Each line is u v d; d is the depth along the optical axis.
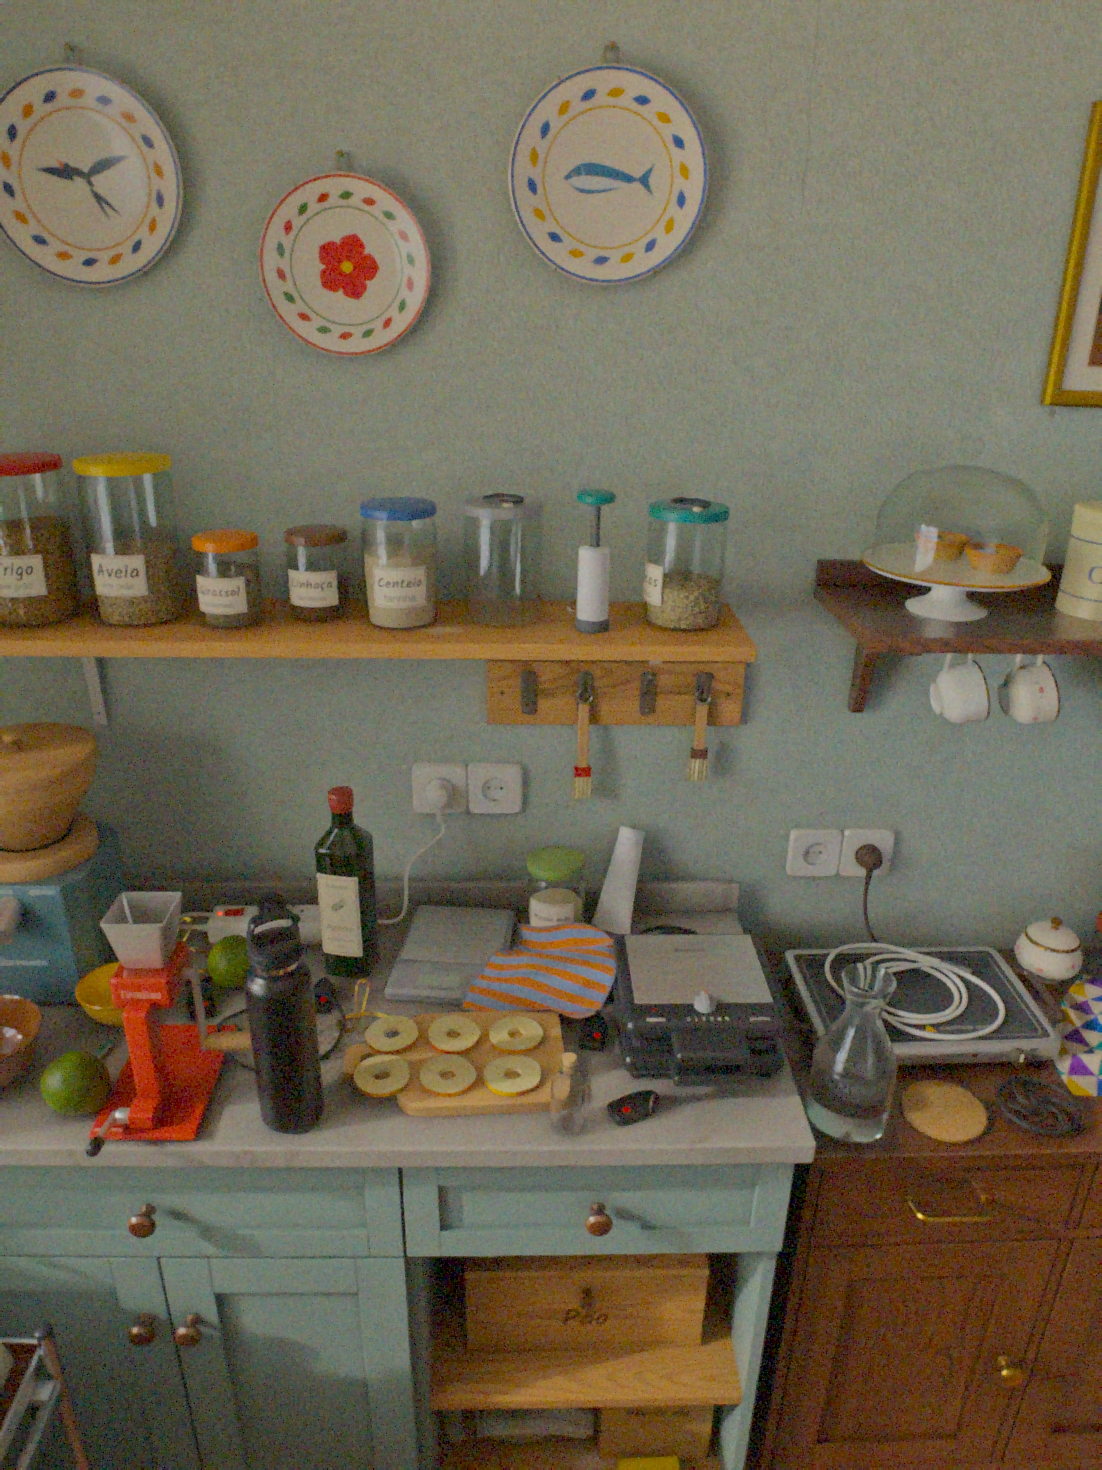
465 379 1.334
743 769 1.563
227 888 1.574
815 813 1.597
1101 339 1.331
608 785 1.567
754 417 1.364
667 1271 1.421
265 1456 1.422
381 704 1.505
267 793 1.554
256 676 1.482
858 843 1.606
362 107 1.210
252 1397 1.372
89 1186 1.217
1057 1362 1.446
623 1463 1.547
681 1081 1.208
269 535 1.404
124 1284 1.271
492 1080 1.227
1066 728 1.554
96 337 1.299
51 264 1.248
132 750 1.520
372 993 1.414
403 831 1.586
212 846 1.586
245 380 1.326
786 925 1.675
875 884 1.650
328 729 1.517
